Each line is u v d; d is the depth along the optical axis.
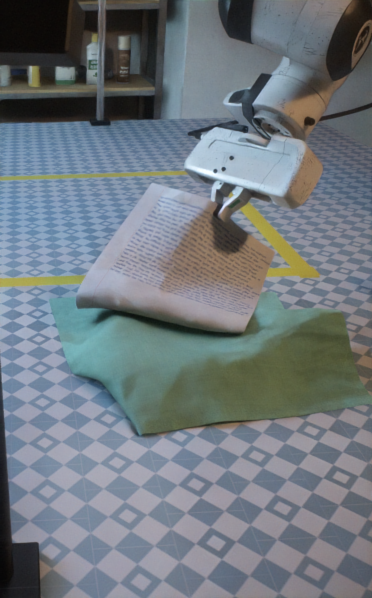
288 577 0.530
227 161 0.877
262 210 1.315
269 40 0.792
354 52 0.768
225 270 0.869
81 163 1.645
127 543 0.563
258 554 0.551
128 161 1.656
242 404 0.720
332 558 0.546
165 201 0.894
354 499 0.606
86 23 3.040
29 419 0.719
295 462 0.651
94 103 3.212
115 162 1.649
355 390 0.751
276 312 0.797
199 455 0.663
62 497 0.613
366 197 1.378
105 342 0.792
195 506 0.600
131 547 0.559
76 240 1.185
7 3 0.316
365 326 0.892
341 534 0.569
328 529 0.574
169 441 0.683
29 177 1.541
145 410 0.706
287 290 0.993
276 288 1.000
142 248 0.874
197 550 0.555
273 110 0.835
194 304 0.814
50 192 1.438
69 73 2.870
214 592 0.518
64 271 1.066
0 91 2.772
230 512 0.593
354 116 2.716
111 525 0.582
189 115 2.671
